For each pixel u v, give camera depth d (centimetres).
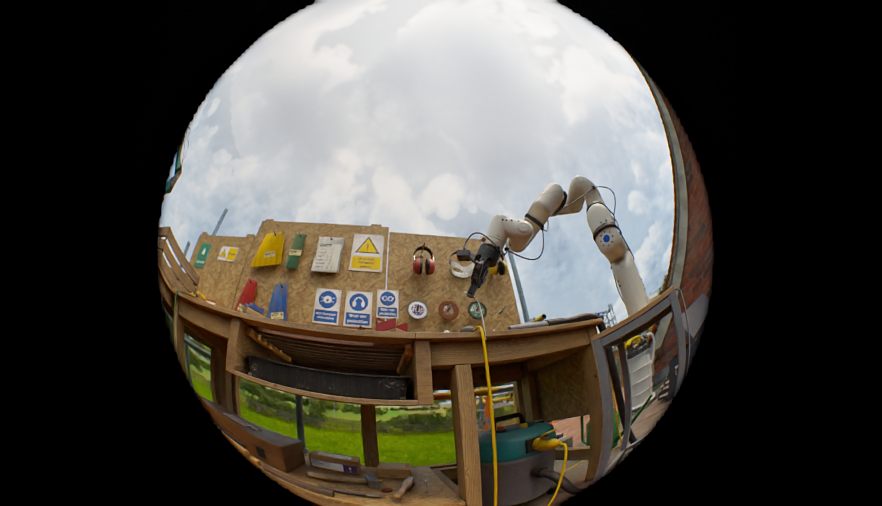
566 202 91.9
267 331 58.7
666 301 37.0
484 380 110.9
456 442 52.5
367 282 136.5
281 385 45.7
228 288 108.1
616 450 52.4
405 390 59.1
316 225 152.0
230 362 42.7
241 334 51.1
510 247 85.2
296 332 57.9
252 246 130.0
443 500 37.8
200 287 98.9
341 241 145.7
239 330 50.2
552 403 92.1
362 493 37.1
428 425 1923.4
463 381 59.8
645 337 138.9
